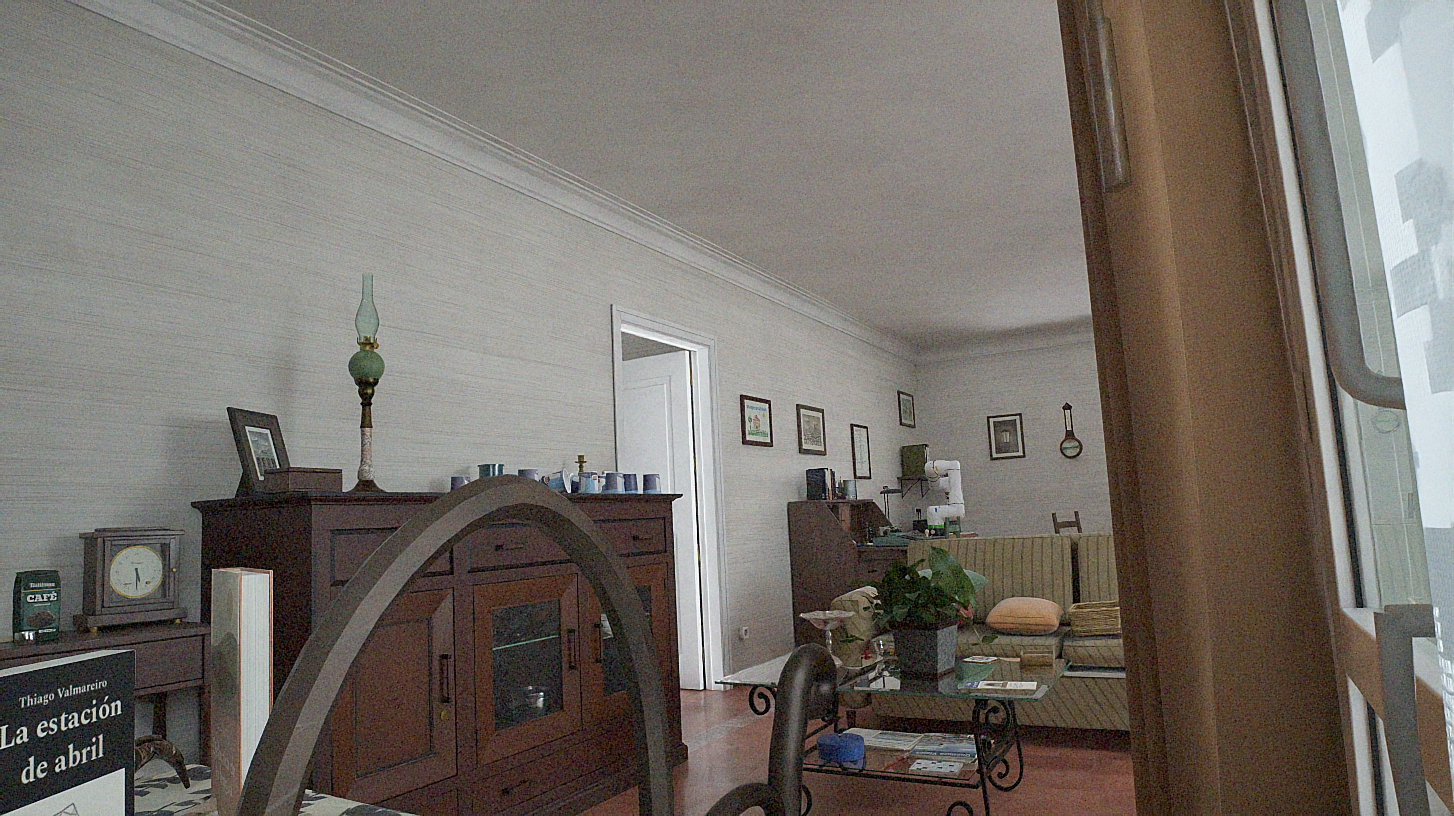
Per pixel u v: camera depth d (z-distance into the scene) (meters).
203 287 2.538
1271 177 1.069
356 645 0.191
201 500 2.468
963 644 3.548
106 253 2.303
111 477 2.259
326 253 2.929
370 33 2.724
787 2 2.685
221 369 2.562
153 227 2.422
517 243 3.790
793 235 4.972
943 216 4.759
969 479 8.522
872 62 3.075
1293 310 1.045
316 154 2.930
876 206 4.557
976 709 2.496
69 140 2.242
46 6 2.212
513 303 3.728
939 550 2.797
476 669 2.604
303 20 2.626
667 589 3.549
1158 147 0.448
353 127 3.078
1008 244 5.323
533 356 3.806
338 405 2.911
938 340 8.293
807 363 6.449
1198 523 0.416
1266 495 0.458
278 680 2.194
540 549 2.910
